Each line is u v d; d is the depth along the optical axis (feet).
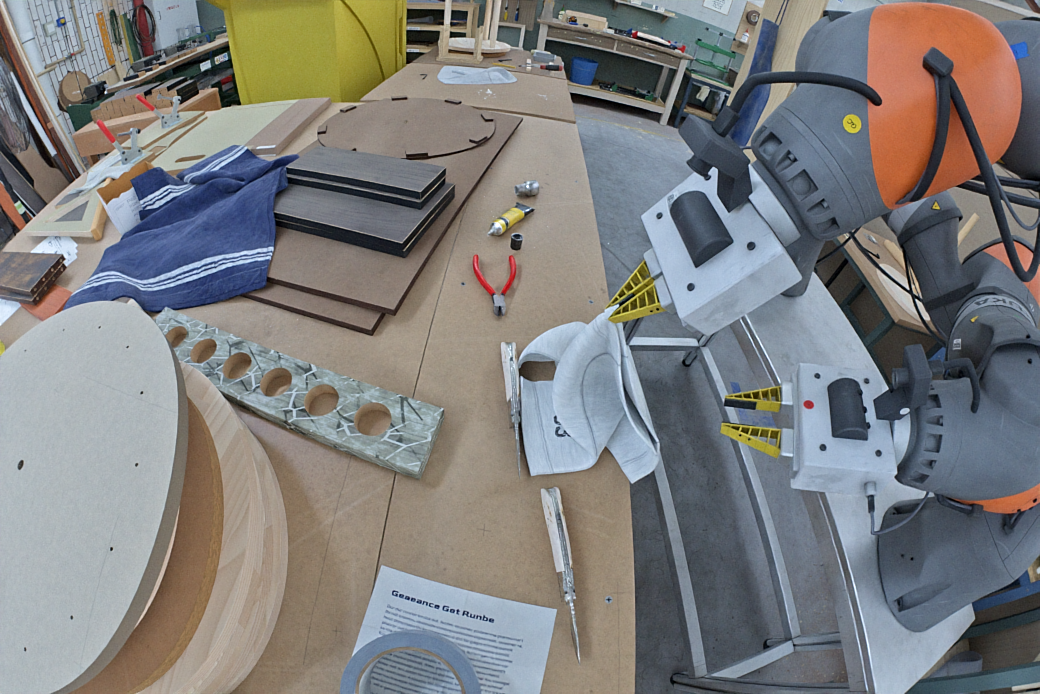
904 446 0.710
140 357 0.839
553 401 1.343
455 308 1.731
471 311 1.731
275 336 1.505
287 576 0.955
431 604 0.984
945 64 0.291
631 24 10.395
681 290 0.867
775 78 0.523
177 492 0.684
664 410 4.347
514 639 0.945
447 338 1.619
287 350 1.471
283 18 4.001
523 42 11.332
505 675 0.872
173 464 0.691
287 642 0.828
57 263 1.410
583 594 1.053
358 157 2.017
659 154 9.518
